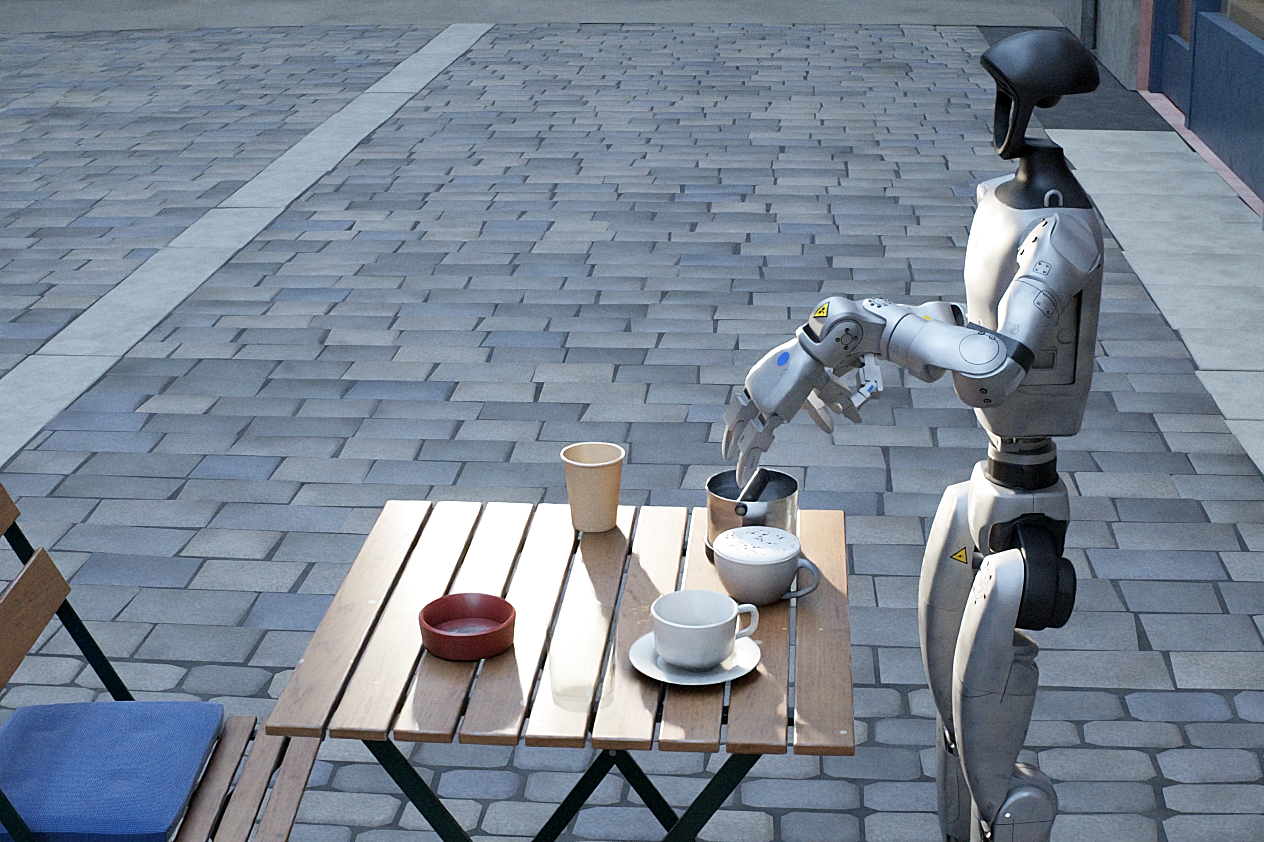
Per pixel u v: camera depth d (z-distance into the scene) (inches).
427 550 89.09
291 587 153.69
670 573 86.18
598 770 96.60
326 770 125.15
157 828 81.63
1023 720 89.85
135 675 138.42
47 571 91.70
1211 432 184.67
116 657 141.75
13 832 80.20
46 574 91.47
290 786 87.41
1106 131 331.79
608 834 117.30
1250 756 123.72
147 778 84.87
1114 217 269.92
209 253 257.79
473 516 92.99
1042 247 80.80
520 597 83.98
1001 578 87.38
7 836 81.65
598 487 89.82
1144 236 258.94
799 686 75.49
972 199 282.32
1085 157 310.09
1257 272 240.69
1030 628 88.31
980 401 79.05
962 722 90.09
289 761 89.64
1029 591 87.15
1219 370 203.22
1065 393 86.66
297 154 321.27
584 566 87.08
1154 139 324.74
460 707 74.39
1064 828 116.43
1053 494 89.74
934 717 131.11
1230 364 204.20
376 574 86.55
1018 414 87.62
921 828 116.89
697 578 85.61
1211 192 284.97
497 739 72.28
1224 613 145.56
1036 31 84.44
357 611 82.80
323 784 123.79
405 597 84.14
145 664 140.18
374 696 75.24
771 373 82.09
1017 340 78.32
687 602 78.16
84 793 83.67
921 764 125.00
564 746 72.10
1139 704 131.49
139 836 81.42
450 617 81.09
